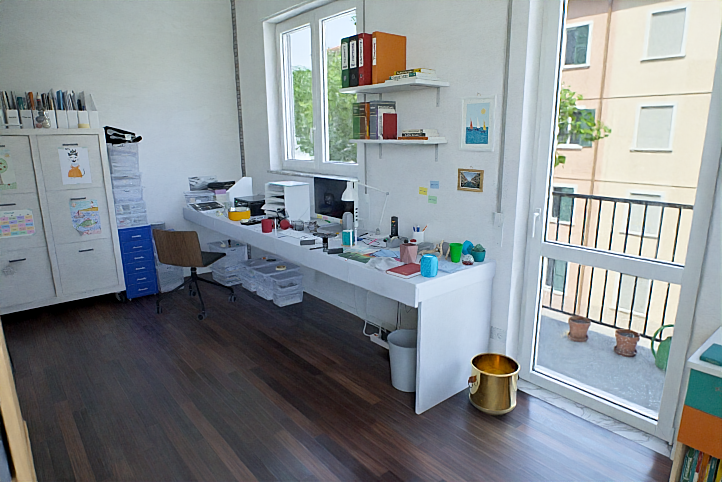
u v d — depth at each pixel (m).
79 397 2.660
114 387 2.769
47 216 3.656
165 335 3.499
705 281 1.905
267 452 2.194
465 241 2.738
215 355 3.176
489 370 2.647
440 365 2.534
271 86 4.470
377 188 3.420
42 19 3.782
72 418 2.459
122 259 4.127
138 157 4.091
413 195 3.145
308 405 2.580
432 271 2.372
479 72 2.590
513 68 2.425
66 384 2.801
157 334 3.517
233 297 4.171
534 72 2.429
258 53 4.454
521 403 2.579
